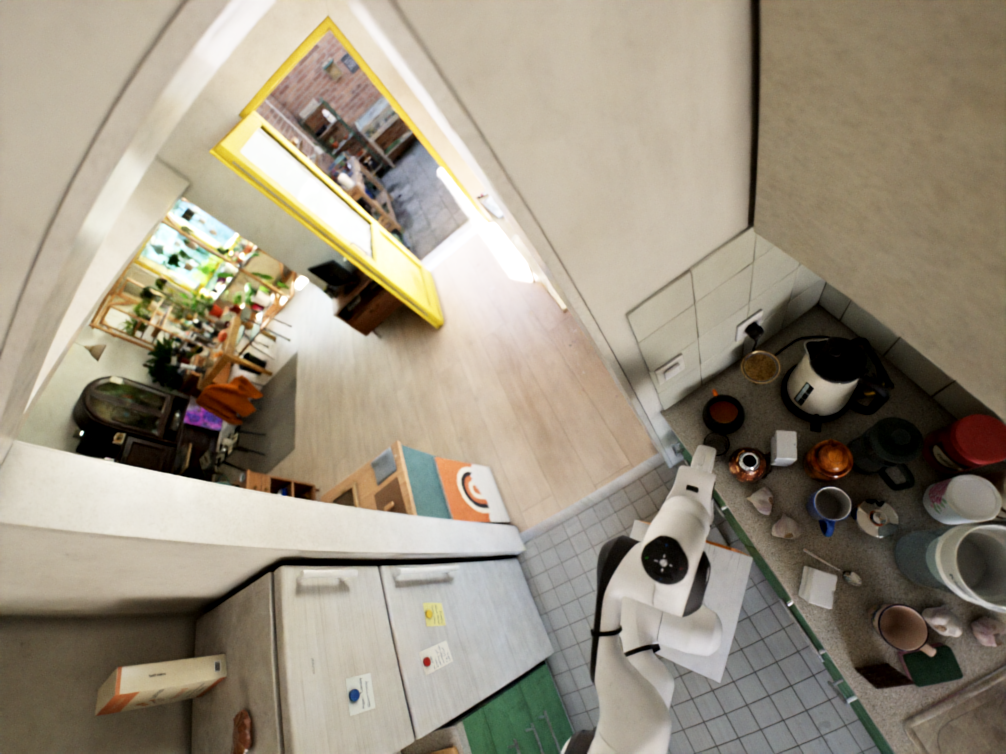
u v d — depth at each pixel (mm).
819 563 697
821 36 246
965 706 460
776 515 785
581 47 279
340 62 4646
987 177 200
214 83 1857
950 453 573
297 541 875
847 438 763
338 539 994
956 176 221
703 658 856
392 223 4265
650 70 312
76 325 1121
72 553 524
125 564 621
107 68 171
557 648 1657
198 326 4306
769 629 1264
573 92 309
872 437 609
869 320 758
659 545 457
